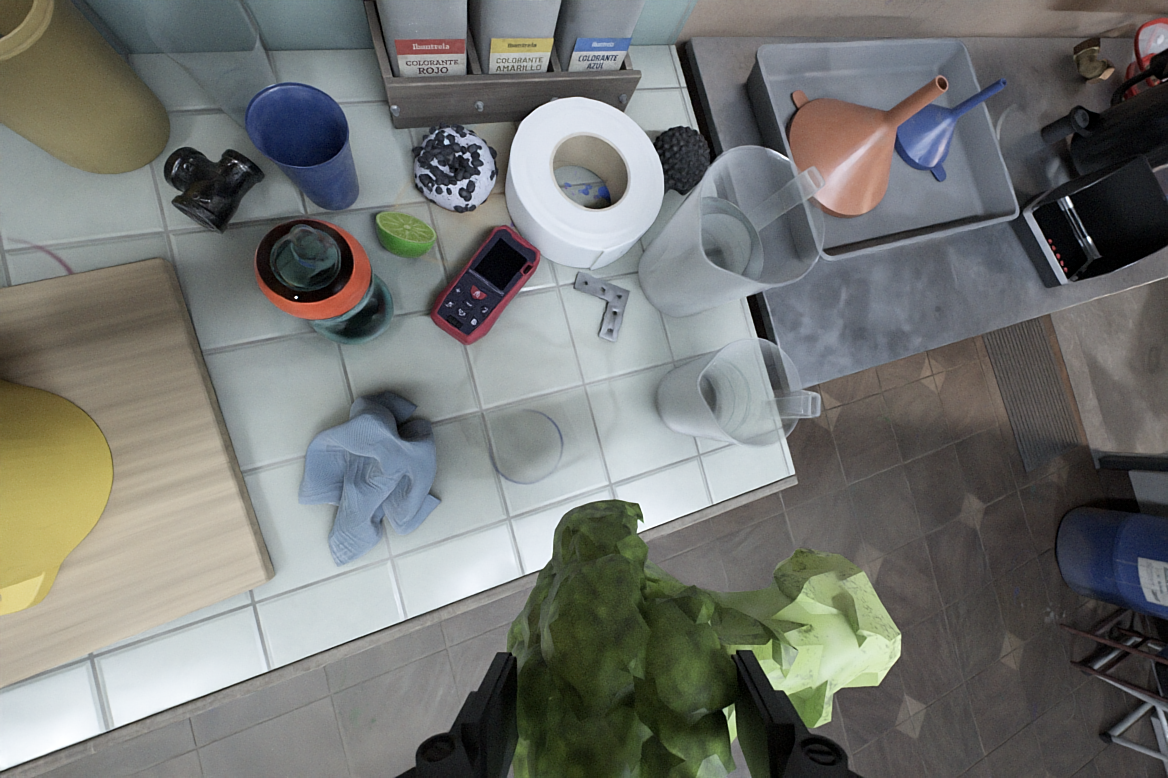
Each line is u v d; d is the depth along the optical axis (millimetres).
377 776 1094
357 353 393
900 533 1619
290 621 359
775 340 509
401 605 382
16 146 342
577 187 469
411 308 410
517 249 414
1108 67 704
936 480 1694
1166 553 1545
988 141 596
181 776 991
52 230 343
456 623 1179
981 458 1772
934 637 1613
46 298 324
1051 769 1705
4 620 300
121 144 336
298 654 358
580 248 409
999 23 668
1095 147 641
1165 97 575
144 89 343
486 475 413
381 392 395
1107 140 628
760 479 493
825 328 528
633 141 432
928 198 596
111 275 337
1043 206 626
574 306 454
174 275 357
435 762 111
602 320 461
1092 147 644
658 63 514
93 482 311
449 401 411
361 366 393
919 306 574
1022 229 633
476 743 121
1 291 318
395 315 405
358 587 375
